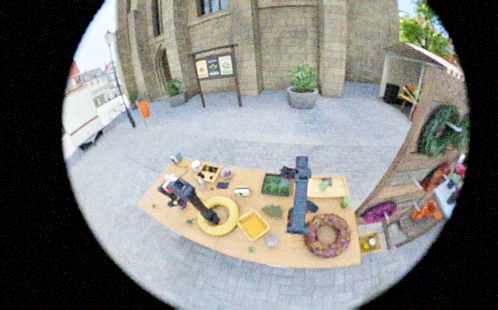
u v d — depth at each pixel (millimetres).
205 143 2918
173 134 3366
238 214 777
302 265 478
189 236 623
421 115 327
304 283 705
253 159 2411
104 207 1078
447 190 427
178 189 528
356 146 2455
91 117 2836
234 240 637
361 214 783
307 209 803
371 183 1633
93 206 959
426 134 328
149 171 2087
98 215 879
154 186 958
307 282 710
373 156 2127
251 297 602
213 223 726
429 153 329
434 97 273
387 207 621
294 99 4140
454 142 290
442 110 260
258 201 895
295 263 494
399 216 788
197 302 459
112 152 2577
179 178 566
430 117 317
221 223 738
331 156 2302
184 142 2989
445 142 287
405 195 598
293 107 4340
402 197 614
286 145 2703
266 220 761
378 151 2219
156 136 3321
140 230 1033
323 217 677
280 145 2717
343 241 513
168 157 2495
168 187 553
